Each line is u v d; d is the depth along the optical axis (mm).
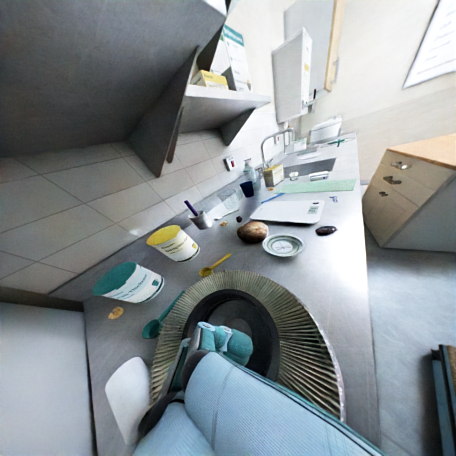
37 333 246
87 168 336
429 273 780
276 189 679
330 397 110
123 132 322
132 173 412
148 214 474
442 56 976
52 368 209
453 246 805
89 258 374
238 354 83
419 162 712
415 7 902
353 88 1274
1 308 252
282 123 1248
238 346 85
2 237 265
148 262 450
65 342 259
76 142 289
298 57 833
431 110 1174
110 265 407
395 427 449
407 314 665
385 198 976
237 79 423
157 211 497
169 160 475
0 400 153
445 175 580
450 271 758
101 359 227
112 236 405
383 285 798
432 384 493
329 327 174
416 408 465
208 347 61
